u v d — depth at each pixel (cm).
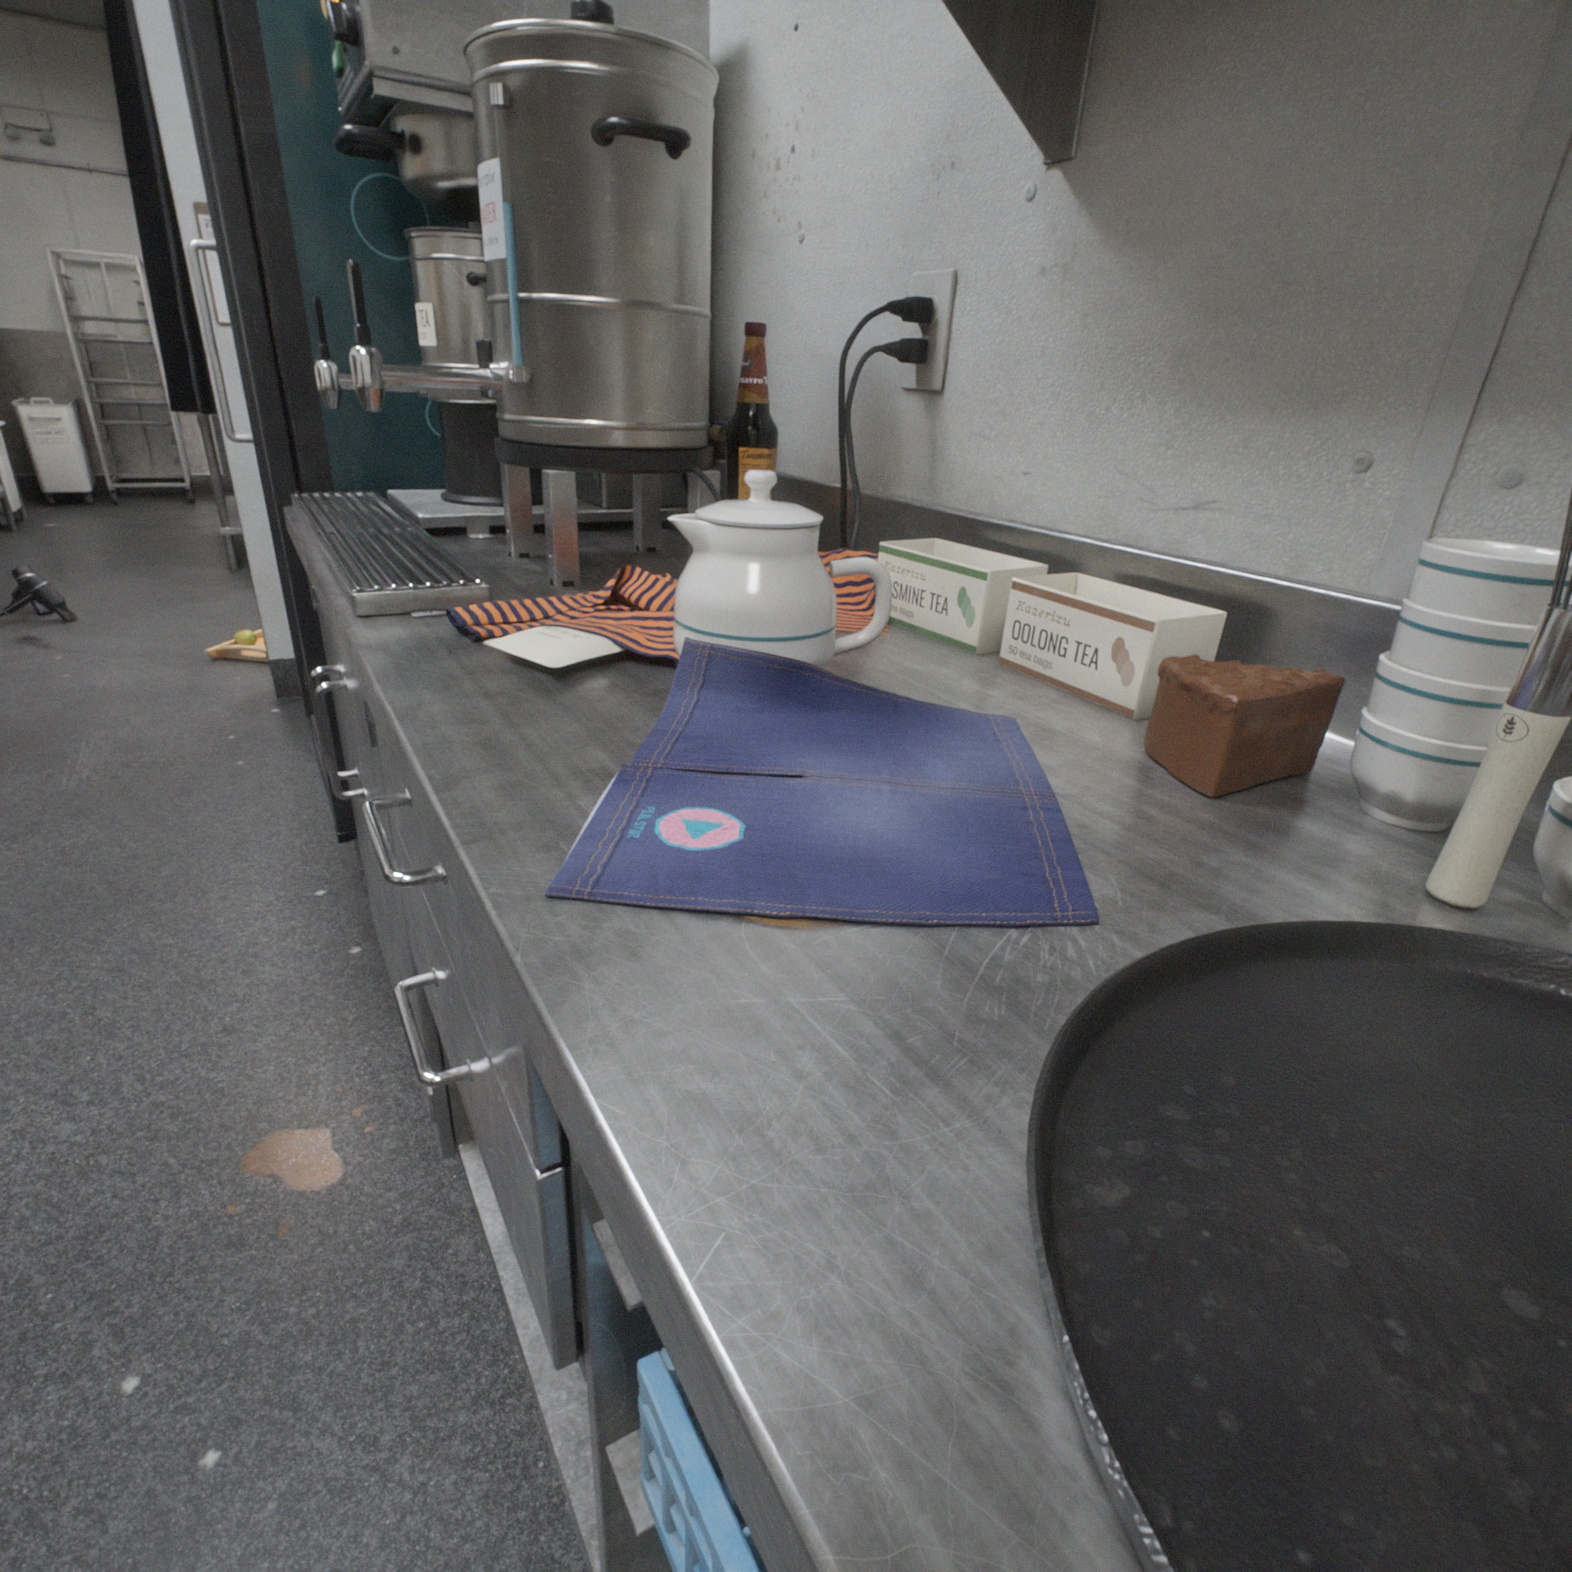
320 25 120.0
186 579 469.1
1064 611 68.2
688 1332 22.3
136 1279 115.2
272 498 189.4
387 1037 158.7
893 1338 21.6
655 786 49.1
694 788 49.1
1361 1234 24.4
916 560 82.1
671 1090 28.7
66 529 579.4
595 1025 31.4
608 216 81.8
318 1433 99.7
